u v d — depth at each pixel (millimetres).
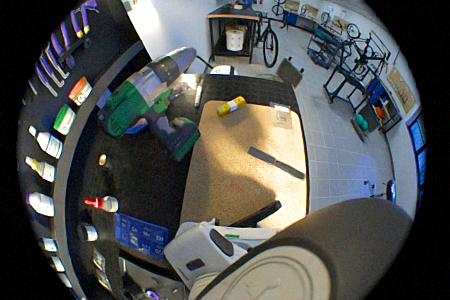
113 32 205
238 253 98
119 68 262
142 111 165
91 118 290
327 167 1185
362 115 1303
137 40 297
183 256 92
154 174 315
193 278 83
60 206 98
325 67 2096
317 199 1061
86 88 174
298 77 1285
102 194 288
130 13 246
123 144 355
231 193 292
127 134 369
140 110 163
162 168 321
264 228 200
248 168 313
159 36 558
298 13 3142
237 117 371
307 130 1376
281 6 3125
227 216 271
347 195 1022
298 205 270
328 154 1245
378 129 1358
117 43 254
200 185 301
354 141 1298
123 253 219
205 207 280
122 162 330
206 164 320
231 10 1344
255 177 304
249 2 3191
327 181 1123
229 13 1156
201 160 324
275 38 1257
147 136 361
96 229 237
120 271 174
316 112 1490
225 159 324
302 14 3090
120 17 171
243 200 284
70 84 140
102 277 147
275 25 3466
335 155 1234
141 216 271
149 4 307
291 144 334
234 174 309
